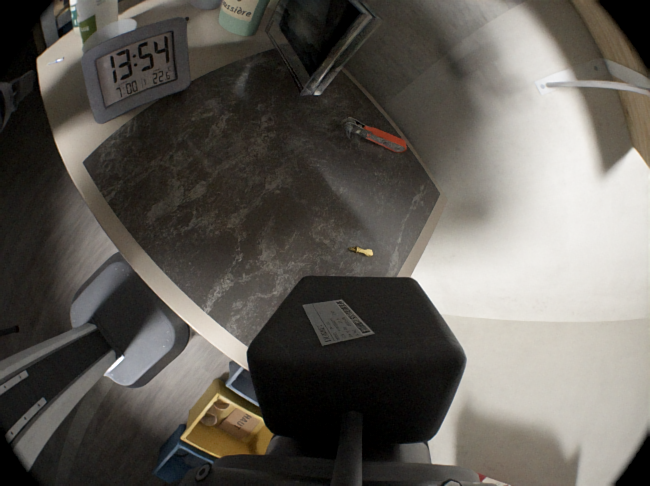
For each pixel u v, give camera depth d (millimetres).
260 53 258
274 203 254
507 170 307
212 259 216
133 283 551
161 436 658
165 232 194
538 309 450
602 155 136
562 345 354
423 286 773
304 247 267
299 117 281
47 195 480
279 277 249
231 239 228
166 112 195
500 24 130
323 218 283
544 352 394
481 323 653
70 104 115
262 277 240
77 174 138
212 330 209
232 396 781
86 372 280
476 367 551
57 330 476
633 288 151
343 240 294
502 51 164
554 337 393
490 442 335
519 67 165
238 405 710
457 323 738
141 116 178
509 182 320
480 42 176
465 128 310
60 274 528
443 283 683
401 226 350
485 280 541
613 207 157
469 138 319
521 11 87
